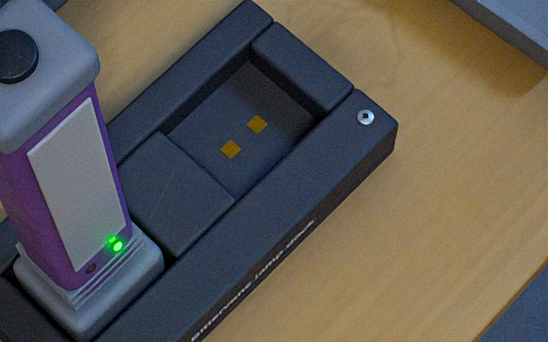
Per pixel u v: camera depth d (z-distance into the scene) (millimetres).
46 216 554
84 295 648
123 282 670
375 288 717
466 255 723
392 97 759
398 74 765
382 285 717
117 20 780
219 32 735
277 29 736
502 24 758
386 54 770
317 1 783
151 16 781
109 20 780
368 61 768
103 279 656
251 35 735
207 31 776
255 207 696
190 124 739
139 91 762
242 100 744
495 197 736
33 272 671
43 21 488
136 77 766
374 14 780
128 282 671
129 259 663
